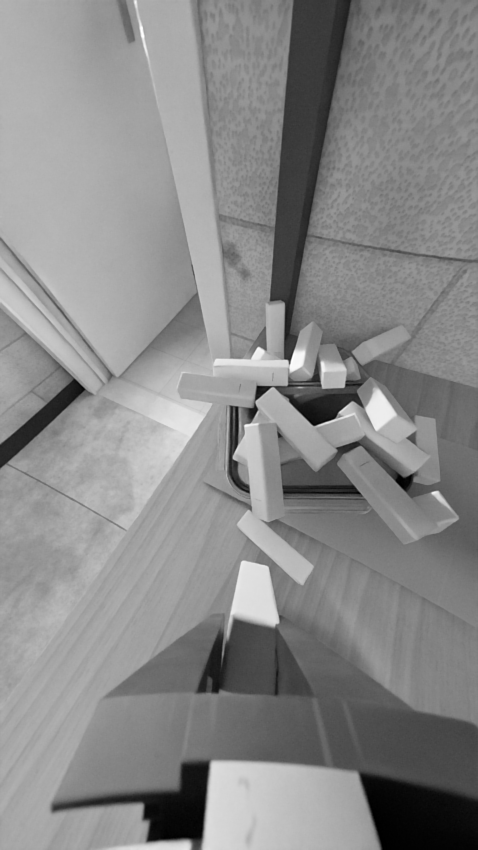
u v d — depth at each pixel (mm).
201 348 1693
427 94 243
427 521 226
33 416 1350
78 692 261
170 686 56
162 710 51
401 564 297
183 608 285
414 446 261
